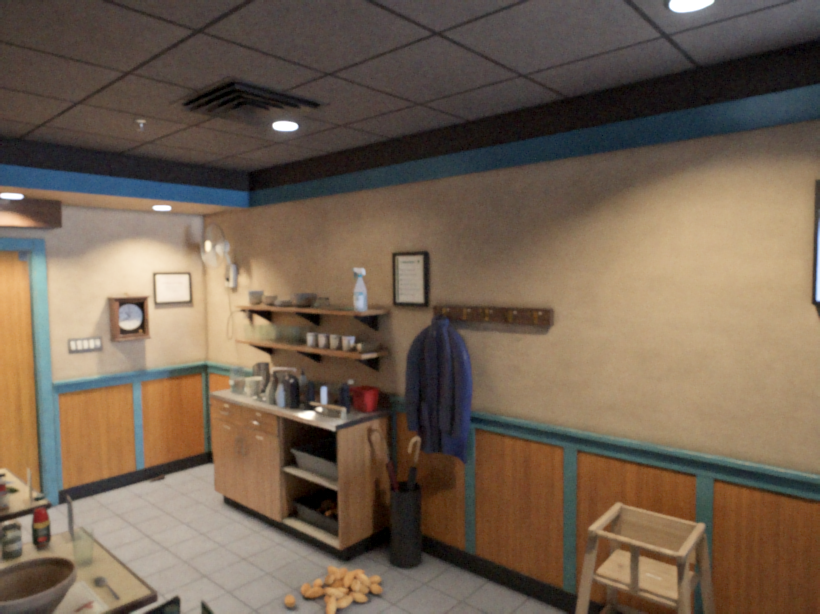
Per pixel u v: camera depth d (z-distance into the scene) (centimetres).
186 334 528.5
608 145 272.5
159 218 506.3
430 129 344.9
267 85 261.3
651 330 265.5
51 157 370.7
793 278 227.3
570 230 289.9
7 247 420.6
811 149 221.1
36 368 440.5
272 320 470.5
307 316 420.6
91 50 218.5
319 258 425.4
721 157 242.2
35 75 244.7
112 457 481.6
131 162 408.5
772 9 191.1
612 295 277.1
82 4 181.6
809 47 218.7
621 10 190.5
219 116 302.2
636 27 203.9
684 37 213.2
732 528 246.0
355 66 238.8
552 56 230.4
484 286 327.1
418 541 350.6
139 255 494.2
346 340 379.1
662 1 184.5
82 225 459.7
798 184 224.5
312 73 246.4
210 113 293.5
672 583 234.3
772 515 235.6
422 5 185.2
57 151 373.2
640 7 188.5
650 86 258.7
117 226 479.8
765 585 238.7
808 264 223.7
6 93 268.0
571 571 297.7
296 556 364.7
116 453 484.0
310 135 356.0
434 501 360.1
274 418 389.5
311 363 438.7
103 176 394.2
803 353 226.4
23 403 437.4
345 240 404.9
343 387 369.8
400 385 376.2
